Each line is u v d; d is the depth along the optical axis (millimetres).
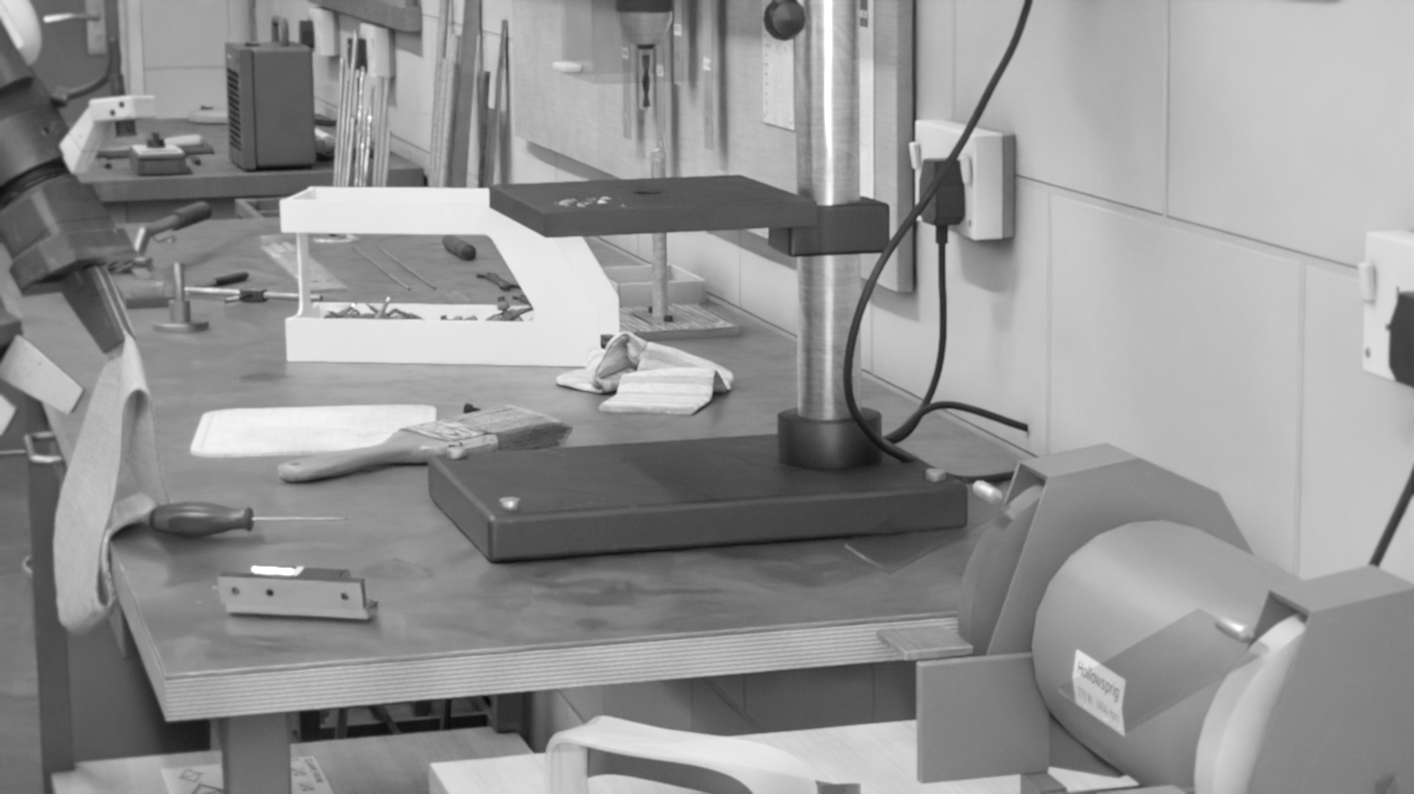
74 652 4575
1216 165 2188
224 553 2259
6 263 3861
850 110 2332
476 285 3619
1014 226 2575
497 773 1888
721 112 3341
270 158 5105
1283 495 2115
